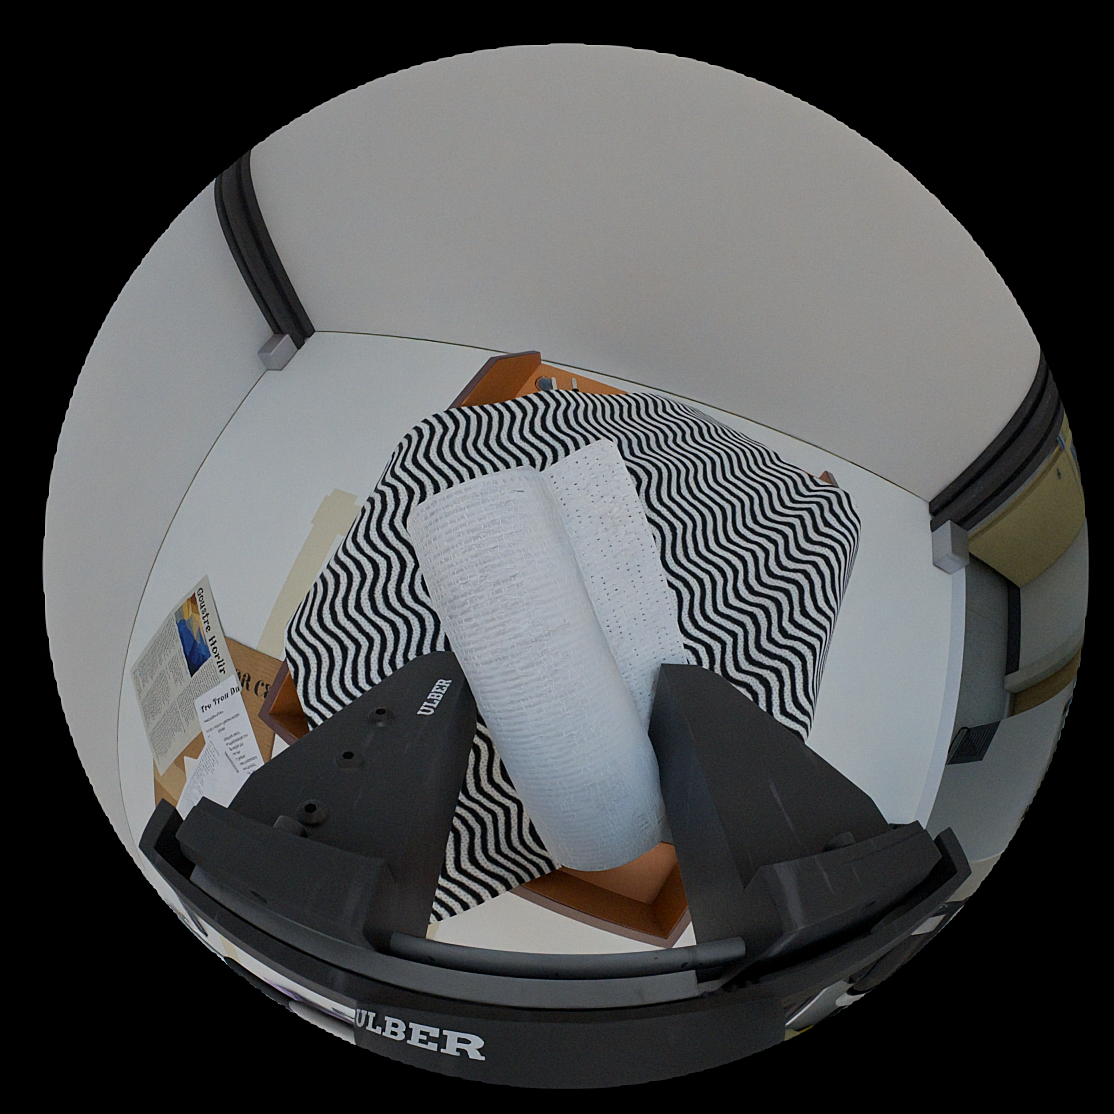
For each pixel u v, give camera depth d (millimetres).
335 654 220
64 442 117
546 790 93
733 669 231
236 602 353
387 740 77
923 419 292
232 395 429
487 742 225
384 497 246
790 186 173
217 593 356
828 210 176
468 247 322
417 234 315
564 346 413
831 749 298
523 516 92
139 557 343
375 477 395
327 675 216
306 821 53
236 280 333
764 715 93
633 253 286
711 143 166
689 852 73
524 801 100
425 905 59
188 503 399
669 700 104
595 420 300
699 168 192
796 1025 504
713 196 211
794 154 142
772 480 286
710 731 87
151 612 349
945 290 165
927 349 229
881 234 165
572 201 254
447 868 172
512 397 334
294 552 370
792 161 150
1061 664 563
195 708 308
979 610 1122
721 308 305
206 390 380
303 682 211
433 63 74
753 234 229
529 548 91
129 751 282
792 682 205
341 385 444
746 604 248
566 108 165
